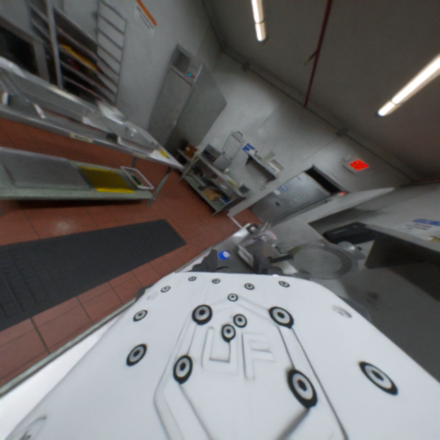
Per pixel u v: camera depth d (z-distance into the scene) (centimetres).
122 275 90.4
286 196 394.4
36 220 82.9
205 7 153.5
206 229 200.9
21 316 56.3
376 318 48.0
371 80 105.0
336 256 60.8
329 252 61.8
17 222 76.8
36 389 15.3
